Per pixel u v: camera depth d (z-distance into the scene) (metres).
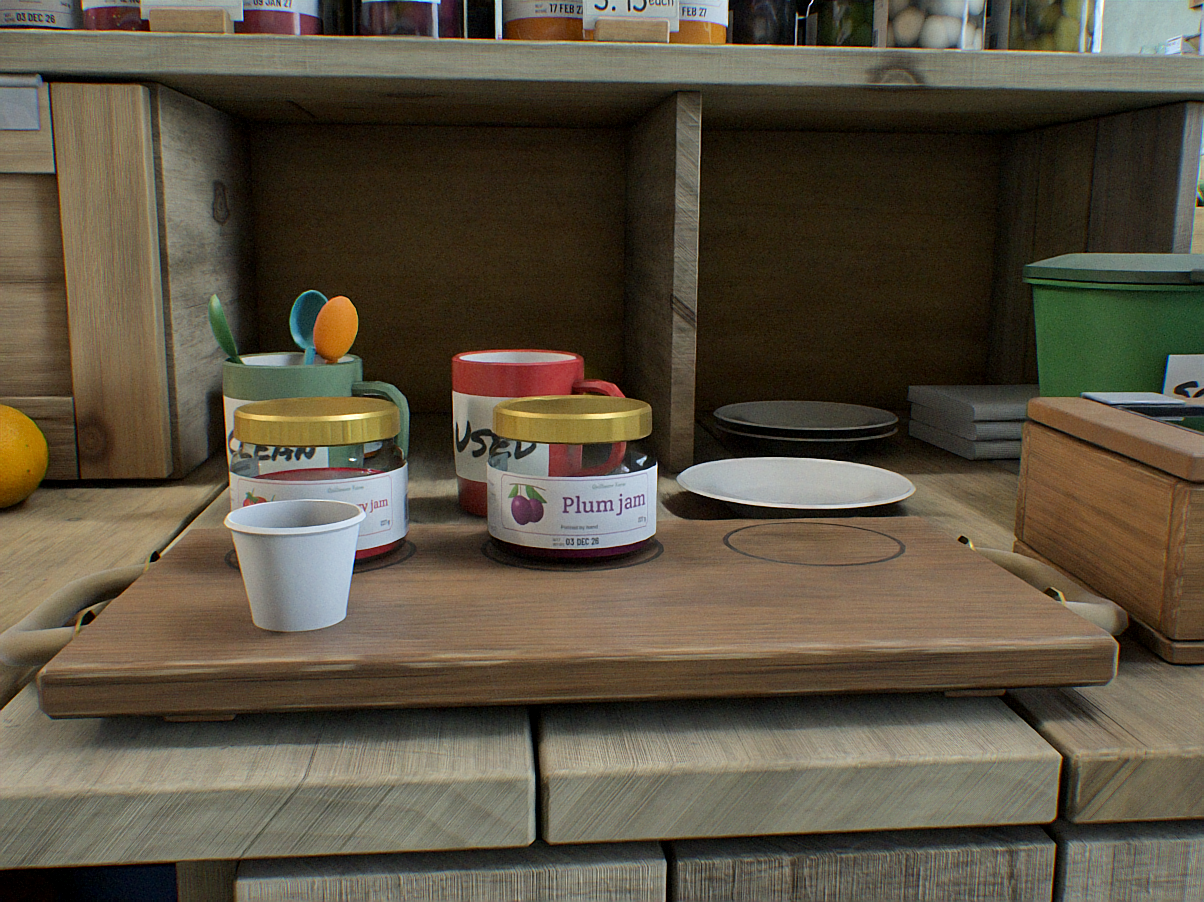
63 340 0.771
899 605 0.457
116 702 0.390
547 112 0.944
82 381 0.770
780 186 1.109
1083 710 0.429
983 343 1.157
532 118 0.994
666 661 0.406
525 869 0.387
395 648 0.405
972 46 0.948
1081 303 0.711
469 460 0.703
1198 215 1.155
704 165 1.099
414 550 0.537
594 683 0.404
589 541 0.506
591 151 1.086
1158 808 0.401
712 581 0.489
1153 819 0.403
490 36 1.100
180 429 0.806
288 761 0.383
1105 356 0.700
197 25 0.733
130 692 0.390
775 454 0.923
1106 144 0.931
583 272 1.107
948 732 0.410
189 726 0.410
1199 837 0.409
